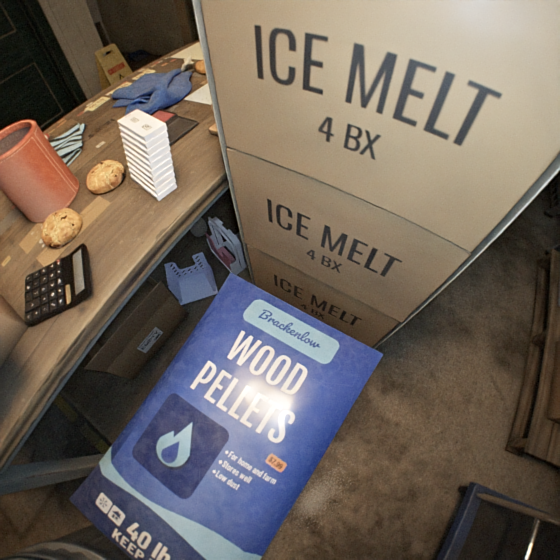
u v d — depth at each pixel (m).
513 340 1.232
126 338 0.778
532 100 0.173
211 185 0.508
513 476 0.920
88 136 0.609
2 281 0.404
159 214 0.472
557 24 0.124
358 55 0.225
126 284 0.422
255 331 0.579
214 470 0.433
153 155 0.433
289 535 0.859
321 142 0.339
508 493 0.886
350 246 0.482
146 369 0.964
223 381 0.514
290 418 0.483
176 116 0.614
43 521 0.800
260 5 0.224
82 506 0.415
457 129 0.233
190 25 2.462
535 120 0.182
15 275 0.410
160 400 0.499
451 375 1.163
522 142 0.203
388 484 0.950
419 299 0.493
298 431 0.473
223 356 0.541
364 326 0.722
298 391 0.511
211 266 1.178
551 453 0.839
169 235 0.469
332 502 0.923
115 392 0.916
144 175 0.472
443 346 1.231
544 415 0.919
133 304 1.084
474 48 0.169
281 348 0.562
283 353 0.556
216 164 0.533
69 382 0.919
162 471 0.429
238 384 0.513
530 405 1.053
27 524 0.782
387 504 0.910
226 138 0.421
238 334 0.572
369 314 0.654
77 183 0.507
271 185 0.464
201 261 1.084
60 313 0.379
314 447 0.476
